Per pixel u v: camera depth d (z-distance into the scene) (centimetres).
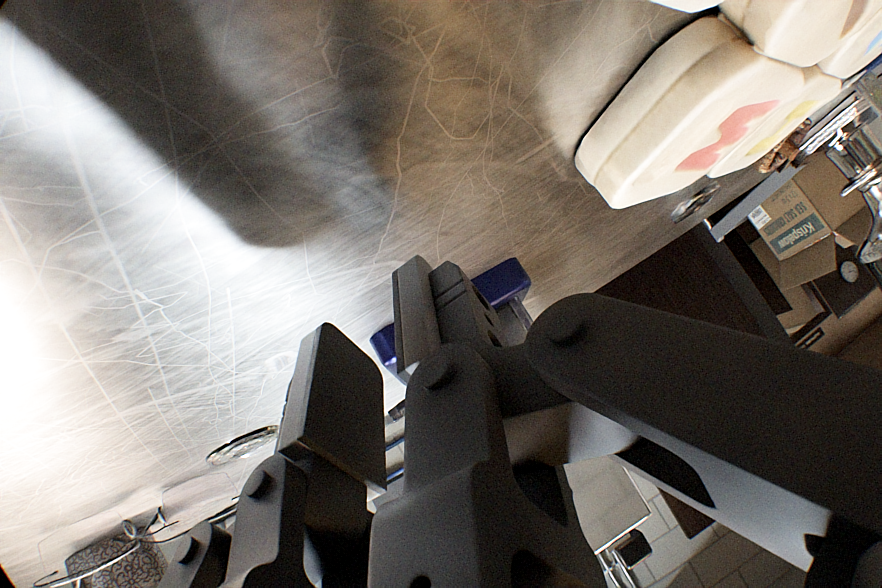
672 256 234.4
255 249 9.5
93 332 8.5
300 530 6.2
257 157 7.2
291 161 7.8
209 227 8.0
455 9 6.6
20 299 6.5
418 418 5.9
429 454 5.3
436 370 6.1
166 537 50.1
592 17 8.4
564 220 20.2
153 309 9.2
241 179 7.5
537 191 15.4
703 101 10.2
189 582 6.2
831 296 473.2
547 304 40.7
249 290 10.8
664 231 41.7
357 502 7.8
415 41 6.8
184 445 19.3
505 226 16.8
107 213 6.3
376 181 9.8
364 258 12.8
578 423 5.5
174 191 6.8
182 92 5.4
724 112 11.8
